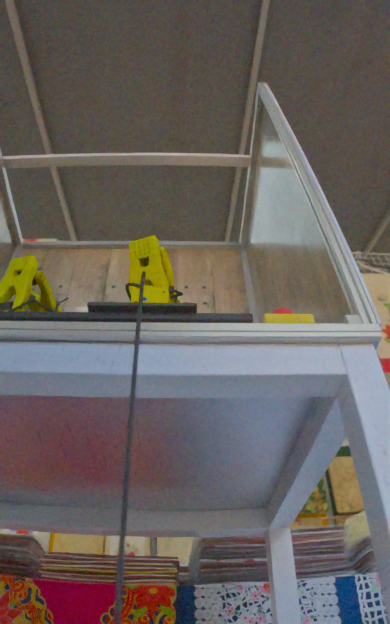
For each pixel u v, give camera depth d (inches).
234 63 83.77
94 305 21.20
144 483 31.08
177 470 29.52
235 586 40.61
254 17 74.76
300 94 89.55
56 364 19.00
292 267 36.99
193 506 34.48
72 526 33.55
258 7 72.95
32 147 102.65
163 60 82.54
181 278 58.69
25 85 87.08
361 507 133.53
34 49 79.62
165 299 23.96
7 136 98.89
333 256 25.08
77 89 88.44
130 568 43.31
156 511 34.79
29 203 120.20
